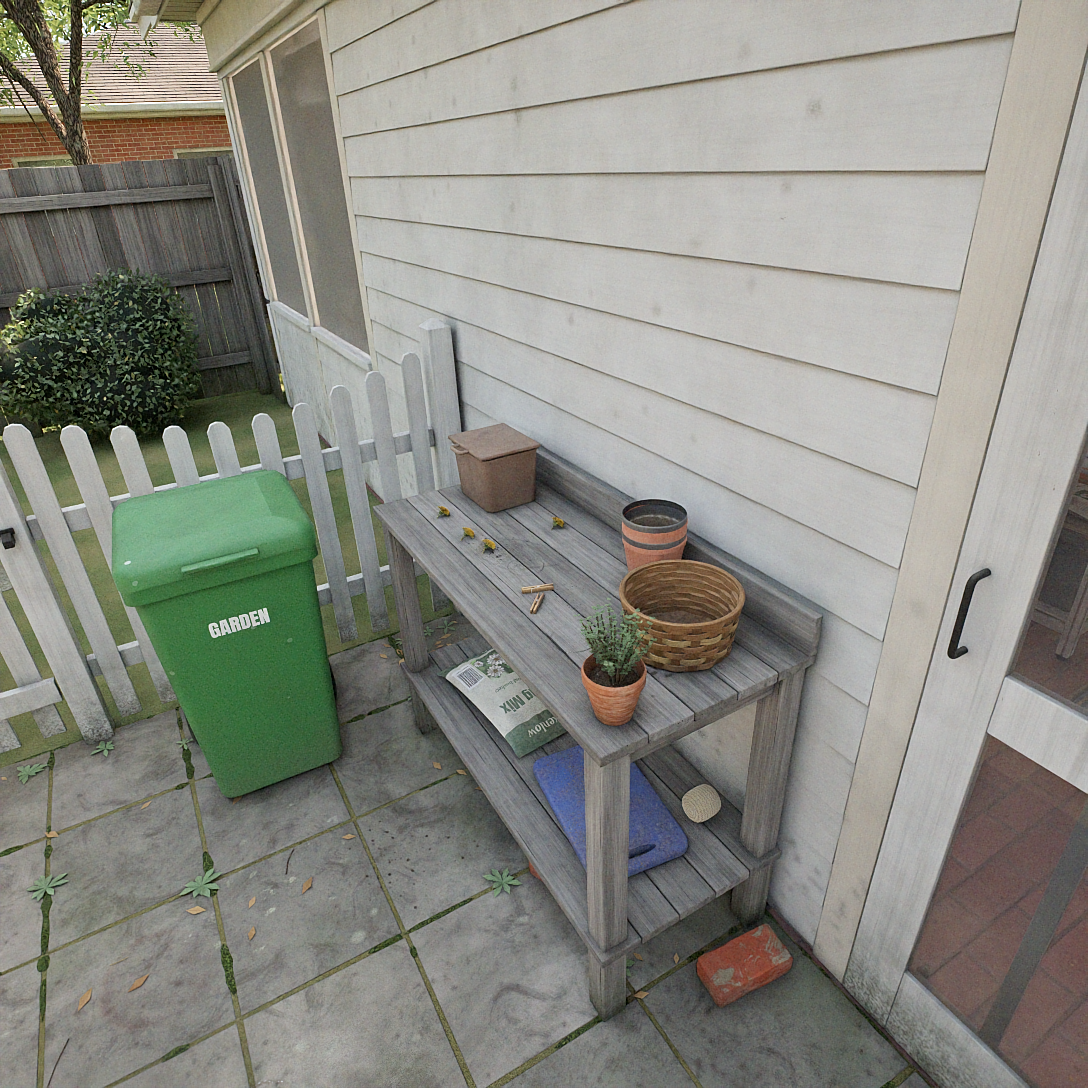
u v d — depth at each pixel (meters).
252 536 1.802
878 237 1.058
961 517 1.064
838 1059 1.487
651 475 1.731
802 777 1.546
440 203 2.331
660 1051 1.520
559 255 1.815
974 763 1.152
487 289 2.217
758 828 1.589
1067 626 2.518
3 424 5.371
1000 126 0.874
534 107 1.734
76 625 3.093
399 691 2.605
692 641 1.300
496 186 1.994
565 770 1.854
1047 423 0.916
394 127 2.475
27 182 4.889
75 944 1.794
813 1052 1.502
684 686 1.312
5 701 2.246
